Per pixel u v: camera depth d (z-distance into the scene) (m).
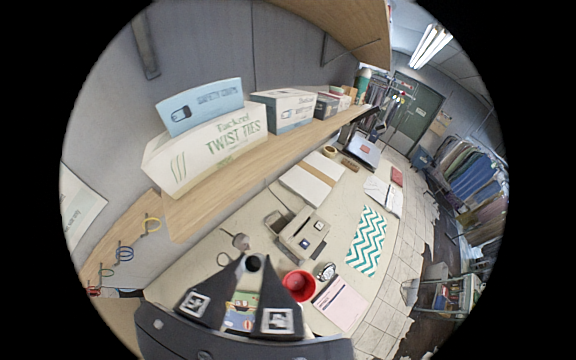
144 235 0.125
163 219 0.230
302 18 0.138
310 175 0.617
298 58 0.248
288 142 0.207
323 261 0.387
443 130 1.235
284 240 0.333
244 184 0.146
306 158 0.703
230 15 0.073
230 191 0.138
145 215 0.160
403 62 1.113
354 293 0.291
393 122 2.406
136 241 0.163
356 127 0.786
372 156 0.704
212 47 0.109
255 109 0.147
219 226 0.457
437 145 1.564
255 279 0.341
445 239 0.956
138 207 0.144
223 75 0.167
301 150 0.211
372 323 0.566
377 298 0.749
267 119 0.211
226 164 0.168
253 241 0.431
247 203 0.536
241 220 0.483
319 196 0.537
